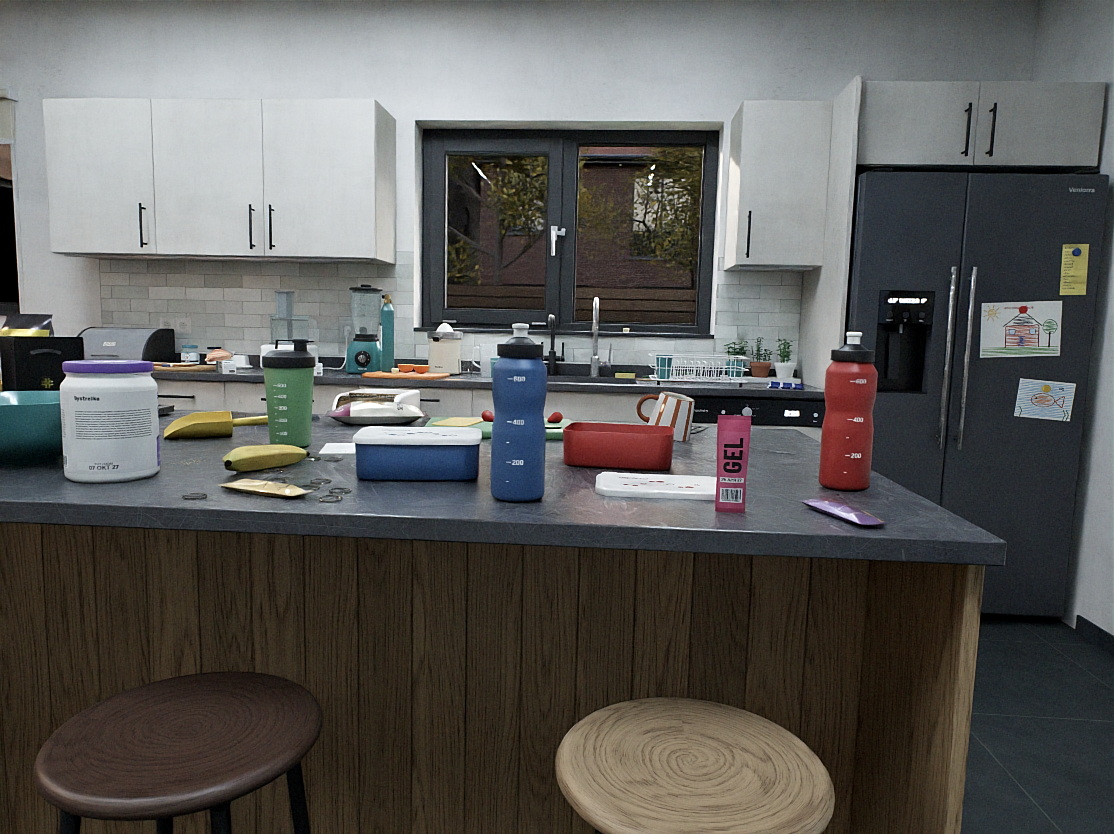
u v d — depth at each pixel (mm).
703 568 1259
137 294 3956
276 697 1032
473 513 949
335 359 3909
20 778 1397
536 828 1333
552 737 1312
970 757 2118
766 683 1273
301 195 3489
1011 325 2961
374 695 1327
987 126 3010
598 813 803
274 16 3749
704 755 920
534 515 946
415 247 3853
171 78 3821
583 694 1299
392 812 1350
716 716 1009
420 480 1134
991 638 2964
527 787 1326
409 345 3882
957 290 2960
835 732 1274
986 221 2924
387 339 3397
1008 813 1872
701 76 3636
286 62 3770
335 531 935
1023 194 2903
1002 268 2939
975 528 934
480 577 1288
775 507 1021
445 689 1316
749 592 1258
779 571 1250
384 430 1207
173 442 1443
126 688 1360
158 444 1133
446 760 1331
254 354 3947
